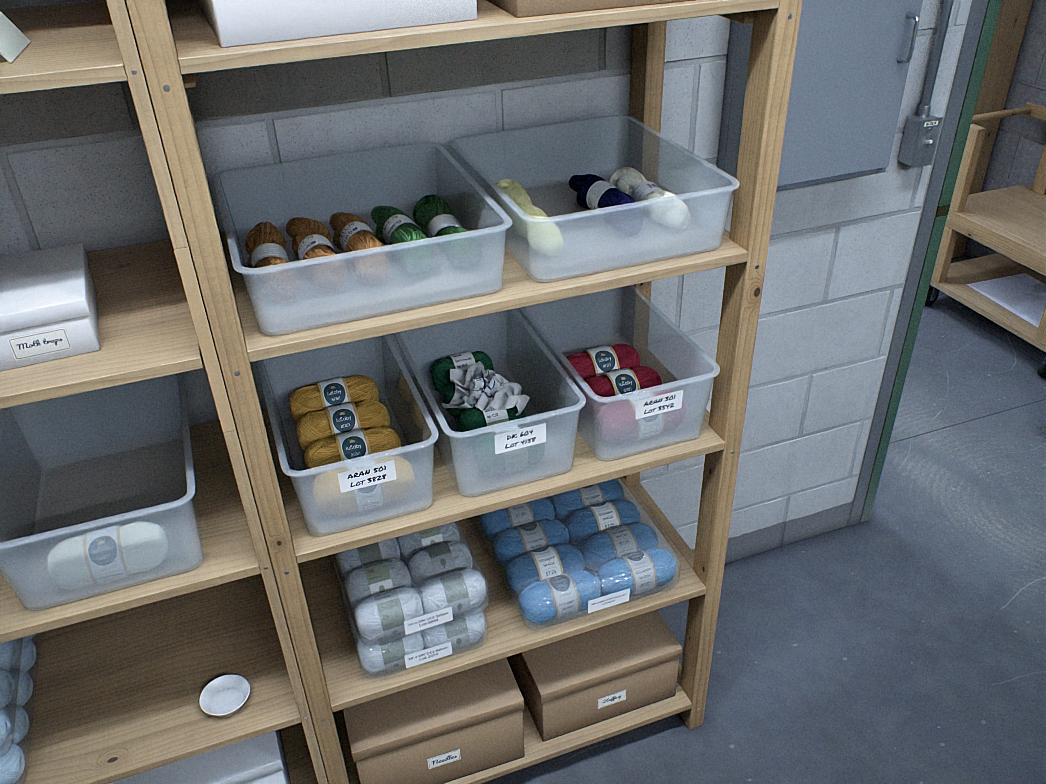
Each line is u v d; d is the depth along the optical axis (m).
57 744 1.570
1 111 1.333
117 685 1.672
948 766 2.011
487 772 1.919
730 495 1.710
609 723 2.013
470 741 1.852
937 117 1.924
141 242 1.505
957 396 3.229
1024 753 2.033
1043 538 2.610
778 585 2.483
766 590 2.469
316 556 1.424
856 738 2.076
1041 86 3.627
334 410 1.598
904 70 1.741
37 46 1.053
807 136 1.741
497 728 1.860
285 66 1.442
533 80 1.604
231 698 1.635
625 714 2.031
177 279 1.378
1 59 0.992
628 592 1.764
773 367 2.205
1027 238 3.279
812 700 2.166
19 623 1.305
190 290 1.124
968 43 1.901
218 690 1.648
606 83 1.654
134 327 1.253
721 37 1.689
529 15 1.117
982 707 2.137
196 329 1.153
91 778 1.513
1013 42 3.642
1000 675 2.212
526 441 1.475
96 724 1.602
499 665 1.909
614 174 1.617
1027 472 2.862
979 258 3.852
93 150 1.406
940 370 3.376
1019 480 2.830
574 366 1.721
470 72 1.553
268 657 1.718
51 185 1.411
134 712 1.621
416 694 1.853
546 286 1.330
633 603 1.808
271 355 1.211
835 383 2.317
